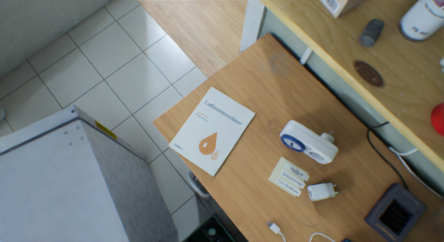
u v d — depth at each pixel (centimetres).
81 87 177.6
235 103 81.2
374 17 41.3
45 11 166.2
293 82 83.0
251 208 73.5
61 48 185.5
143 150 165.7
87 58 183.1
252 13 88.3
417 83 38.3
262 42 86.8
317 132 78.7
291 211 73.1
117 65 181.3
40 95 176.6
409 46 39.9
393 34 40.4
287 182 75.0
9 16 153.7
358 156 76.6
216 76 84.0
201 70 178.8
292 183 74.9
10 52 170.2
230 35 185.8
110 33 187.9
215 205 156.5
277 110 80.7
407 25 38.8
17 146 80.7
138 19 190.5
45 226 73.7
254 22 90.8
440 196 73.1
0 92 177.7
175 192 158.8
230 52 182.3
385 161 75.8
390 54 39.6
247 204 73.8
